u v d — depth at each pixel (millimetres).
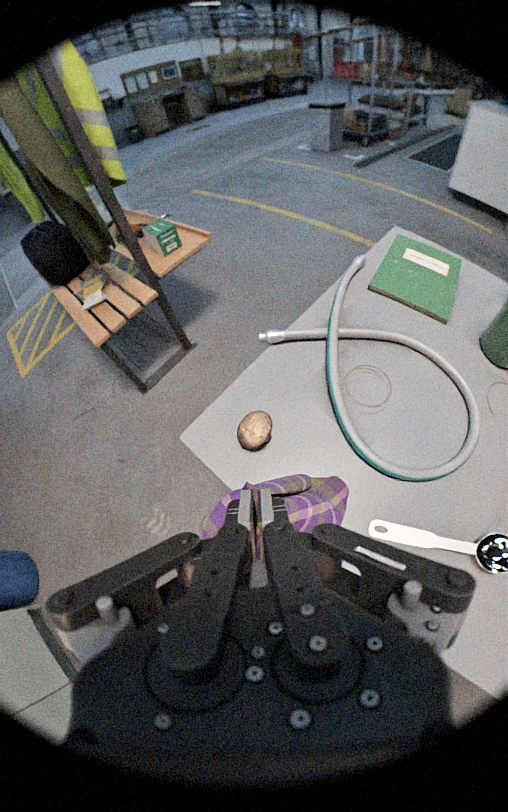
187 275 1660
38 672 563
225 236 1814
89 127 491
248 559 96
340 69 1897
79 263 1101
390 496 286
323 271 1498
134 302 960
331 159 2397
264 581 862
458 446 294
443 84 9707
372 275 445
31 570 918
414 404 330
